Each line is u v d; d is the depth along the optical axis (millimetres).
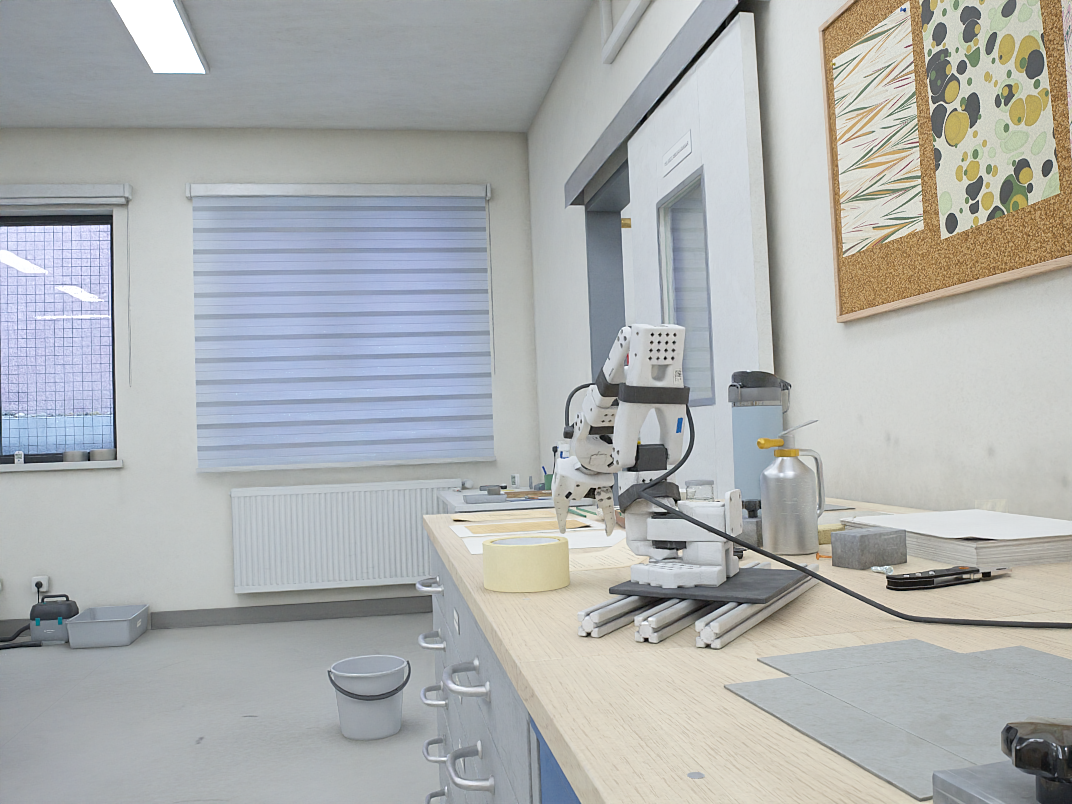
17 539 5044
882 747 448
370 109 5152
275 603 5279
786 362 2208
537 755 669
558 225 4810
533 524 1646
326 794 2644
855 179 1837
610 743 480
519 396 5581
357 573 5250
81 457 5123
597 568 1098
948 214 1539
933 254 1587
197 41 4125
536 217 5429
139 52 4151
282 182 5384
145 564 5161
